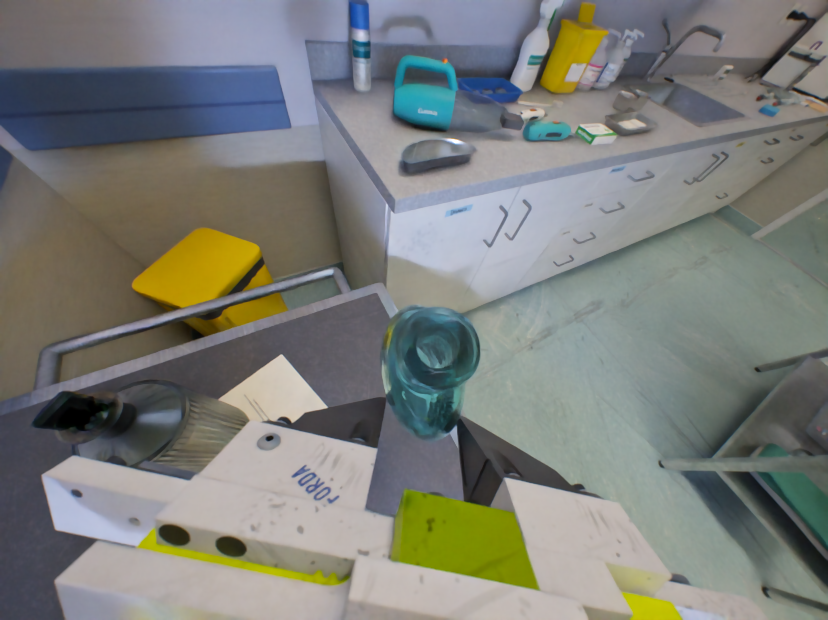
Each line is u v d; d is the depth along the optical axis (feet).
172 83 2.046
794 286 6.764
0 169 1.787
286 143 2.804
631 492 3.643
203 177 2.703
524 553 0.175
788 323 5.968
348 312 1.560
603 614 0.186
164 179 2.565
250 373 1.301
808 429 3.621
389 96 2.483
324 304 1.596
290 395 1.272
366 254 2.871
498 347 4.577
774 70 5.152
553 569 0.201
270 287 1.631
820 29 5.064
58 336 1.833
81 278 2.201
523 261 3.764
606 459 3.831
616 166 2.784
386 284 2.571
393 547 0.182
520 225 2.605
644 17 3.558
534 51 2.748
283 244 3.827
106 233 2.700
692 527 3.516
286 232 3.688
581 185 2.765
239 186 2.930
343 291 1.691
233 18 1.972
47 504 0.958
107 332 1.353
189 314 1.484
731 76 5.360
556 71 3.051
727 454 3.312
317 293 4.649
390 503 1.103
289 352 1.384
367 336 1.495
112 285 2.521
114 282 2.562
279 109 2.488
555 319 5.083
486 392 4.118
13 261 1.723
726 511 3.680
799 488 3.011
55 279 1.968
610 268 6.115
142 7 1.756
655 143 2.794
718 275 6.554
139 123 2.136
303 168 3.095
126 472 0.219
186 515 0.174
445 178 1.874
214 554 0.177
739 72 5.589
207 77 2.107
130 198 2.560
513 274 4.010
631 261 6.362
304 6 2.087
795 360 4.601
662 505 3.609
